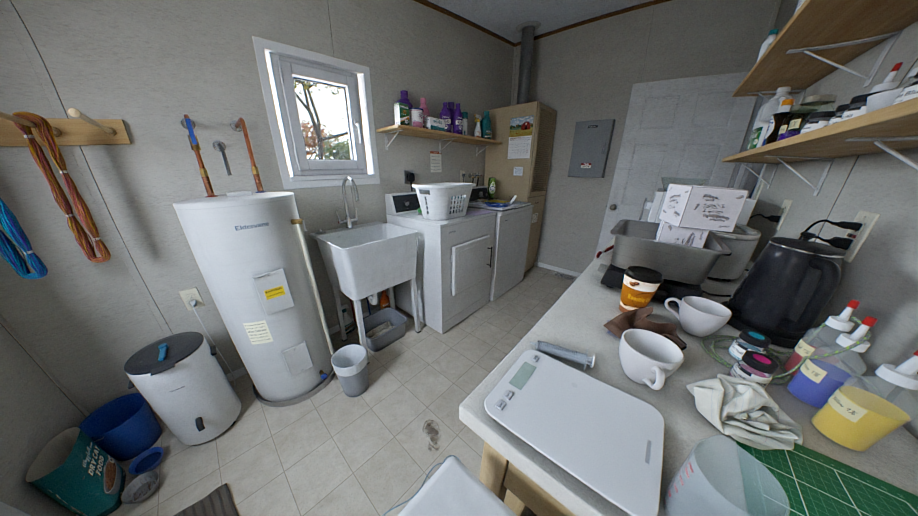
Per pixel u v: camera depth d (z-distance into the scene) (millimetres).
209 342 1295
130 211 943
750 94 960
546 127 2384
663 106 1810
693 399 345
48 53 668
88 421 902
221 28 984
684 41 1679
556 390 353
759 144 840
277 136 1279
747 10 1390
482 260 1931
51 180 663
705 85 1601
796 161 774
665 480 249
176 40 893
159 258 1056
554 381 369
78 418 898
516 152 2435
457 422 1206
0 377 658
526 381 370
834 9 415
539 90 2560
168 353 926
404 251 1523
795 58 616
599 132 2230
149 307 1065
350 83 1485
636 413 311
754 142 858
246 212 915
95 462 761
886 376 225
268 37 1120
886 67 468
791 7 1100
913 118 223
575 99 2354
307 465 1002
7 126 643
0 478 564
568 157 2575
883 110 240
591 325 536
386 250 1414
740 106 1512
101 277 920
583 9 1885
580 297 658
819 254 383
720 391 294
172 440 1054
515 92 2745
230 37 1017
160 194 1004
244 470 964
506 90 2693
